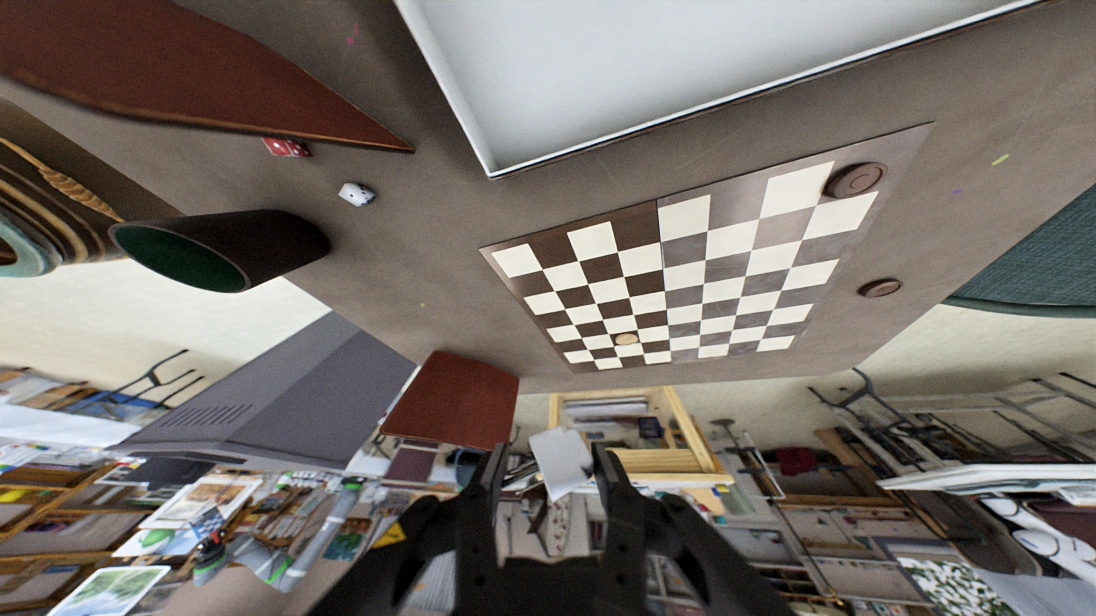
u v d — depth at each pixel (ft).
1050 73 0.435
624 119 0.496
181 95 0.228
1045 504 5.560
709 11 0.387
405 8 0.332
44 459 4.897
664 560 9.462
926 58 0.426
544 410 8.226
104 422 4.338
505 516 11.943
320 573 12.253
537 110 0.490
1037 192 0.585
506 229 0.714
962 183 0.576
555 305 0.954
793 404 7.017
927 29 0.393
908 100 0.469
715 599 0.222
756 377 1.372
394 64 0.457
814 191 0.595
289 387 2.176
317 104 0.398
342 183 0.629
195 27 0.326
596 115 0.493
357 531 13.476
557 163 0.575
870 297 0.841
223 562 4.385
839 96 0.468
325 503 13.856
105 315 4.817
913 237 0.686
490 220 0.694
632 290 0.876
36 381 7.535
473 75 0.454
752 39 0.408
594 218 0.670
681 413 4.137
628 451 3.838
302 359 2.622
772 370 1.303
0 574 6.710
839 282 0.821
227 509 4.918
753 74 0.440
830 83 0.455
